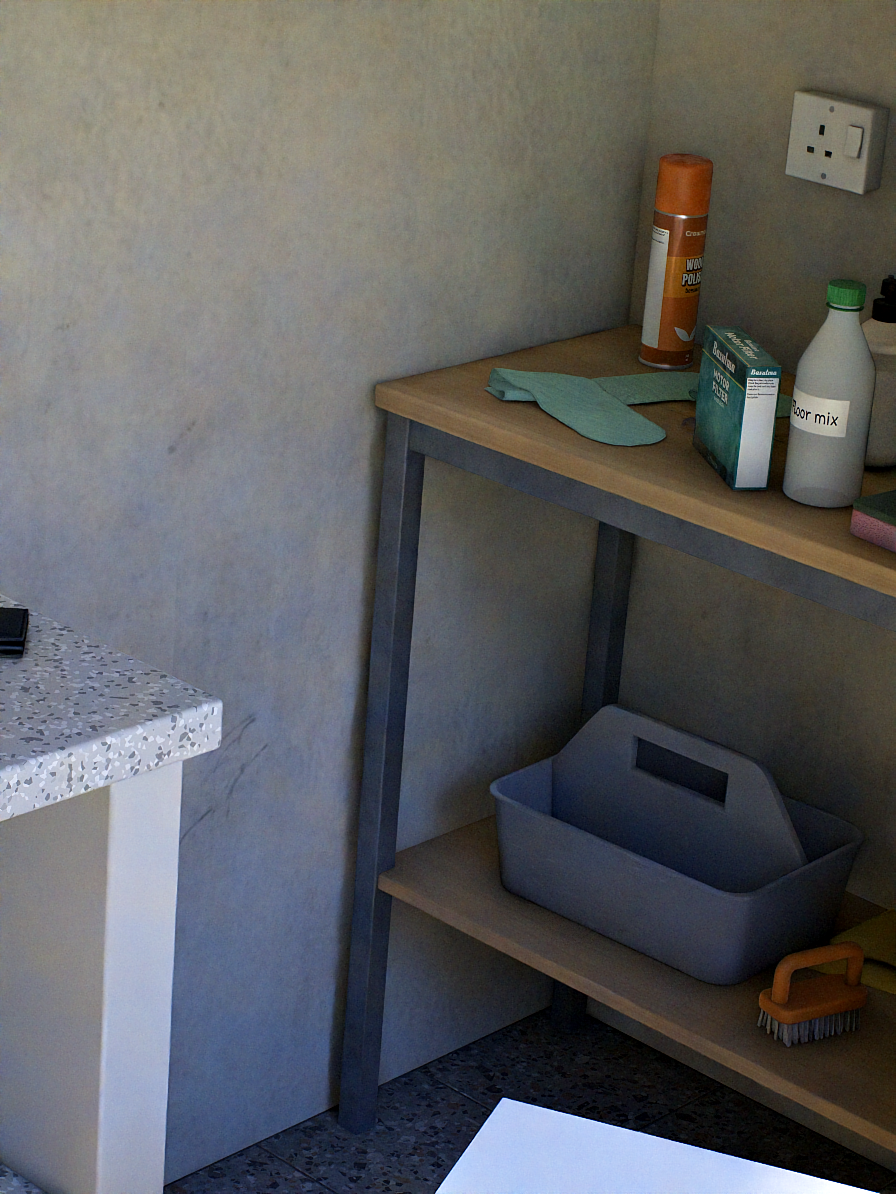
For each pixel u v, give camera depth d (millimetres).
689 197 3011
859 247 3023
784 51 3035
